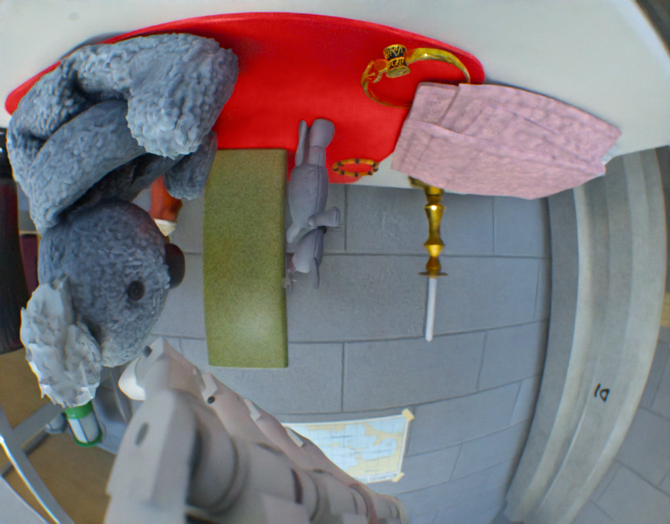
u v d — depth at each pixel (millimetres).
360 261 604
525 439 740
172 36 78
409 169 285
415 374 643
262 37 102
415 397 649
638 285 322
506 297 663
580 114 123
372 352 623
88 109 83
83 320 94
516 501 605
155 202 254
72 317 86
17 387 241
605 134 127
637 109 84
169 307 556
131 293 120
